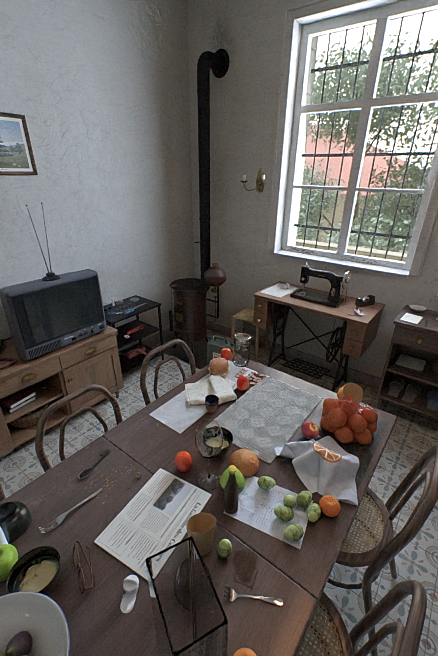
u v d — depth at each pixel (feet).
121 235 9.366
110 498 3.500
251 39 8.325
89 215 8.462
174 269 11.410
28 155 7.035
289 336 10.671
